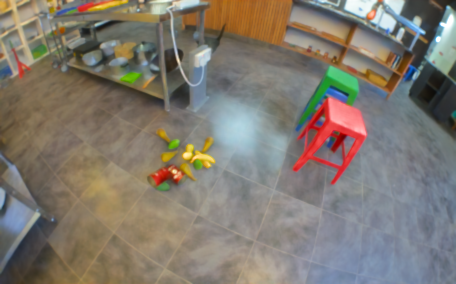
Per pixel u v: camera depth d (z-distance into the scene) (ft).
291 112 5.423
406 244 2.727
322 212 3.345
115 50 5.239
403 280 2.152
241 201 3.404
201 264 2.559
